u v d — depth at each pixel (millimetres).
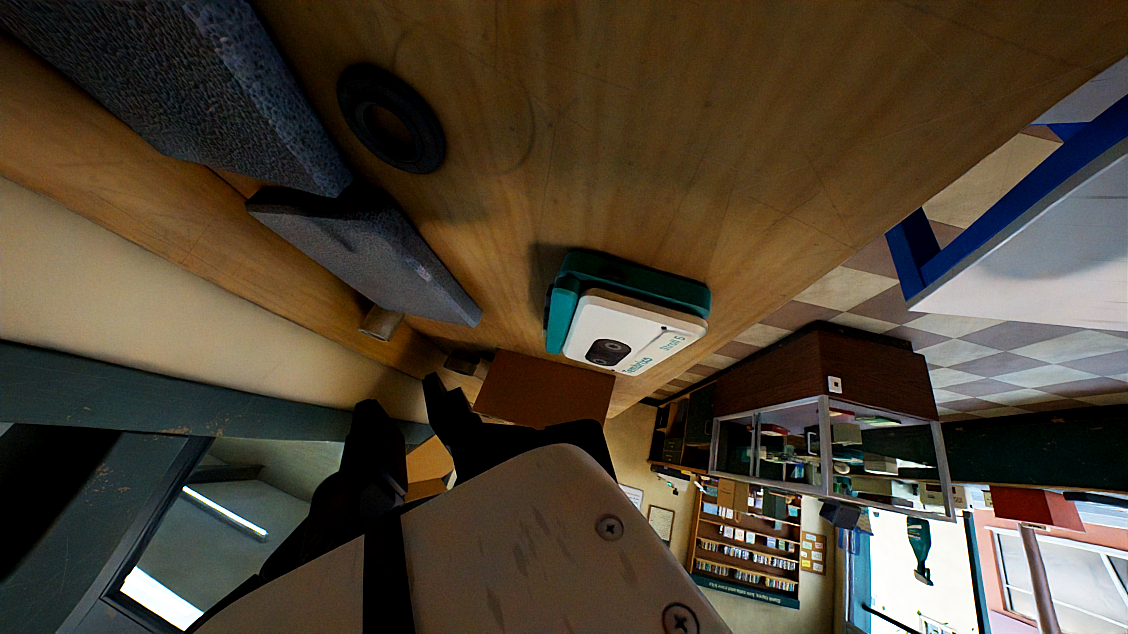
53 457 155
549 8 66
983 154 65
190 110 99
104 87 96
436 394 113
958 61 52
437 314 263
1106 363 1064
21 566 129
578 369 379
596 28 68
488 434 98
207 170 169
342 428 360
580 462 68
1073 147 177
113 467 160
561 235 148
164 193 152
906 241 362
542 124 96
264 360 254
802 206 96
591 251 153
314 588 50
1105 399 1283
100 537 157
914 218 372
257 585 64
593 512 56
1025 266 240
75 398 139
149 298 168
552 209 132
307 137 110
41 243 120
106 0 65
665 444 3298
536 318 262
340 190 136
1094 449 1328
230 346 224
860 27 53
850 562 2978
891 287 1115
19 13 75
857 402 1239
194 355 201
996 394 1576
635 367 215
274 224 178
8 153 99
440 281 207
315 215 155
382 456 100
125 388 161
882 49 55
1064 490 1406
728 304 163
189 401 198
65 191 116
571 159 106
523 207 136
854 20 53
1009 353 1222
